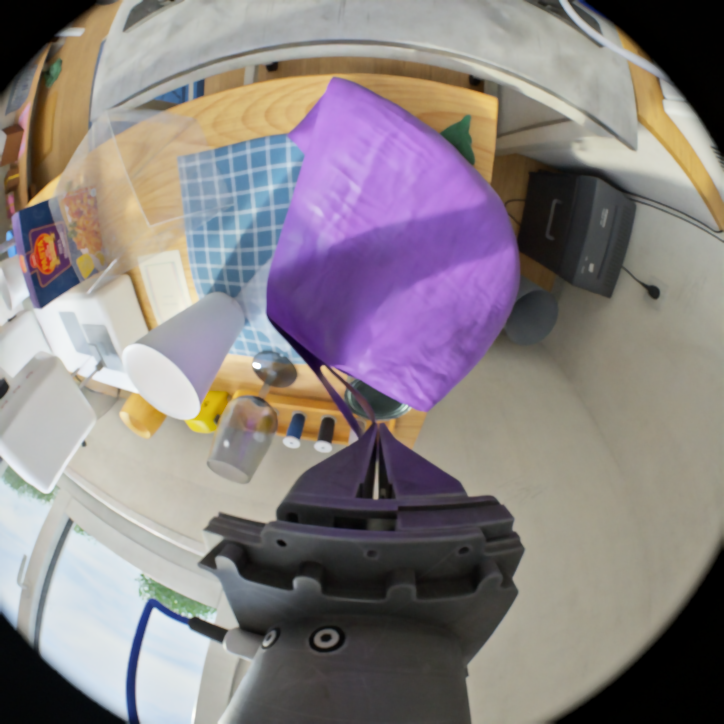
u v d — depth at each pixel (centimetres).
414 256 20.1
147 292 28.9
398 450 9.5
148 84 12.6
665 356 30.9
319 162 15.0
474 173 14.7
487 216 16.8
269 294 20.7
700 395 16.6
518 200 71.1
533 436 56.4
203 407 35.4
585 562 25.5
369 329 23.9
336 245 19.8
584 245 43.9
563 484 43.3
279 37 11.2
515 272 20.6
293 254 20.2
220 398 36.8
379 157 14.3
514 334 82.6
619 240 38.9
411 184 15.6
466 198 15.8
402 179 15.4
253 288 27.3
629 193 32.8
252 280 26.8
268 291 20.8
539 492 43.0
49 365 15.5
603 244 41.6
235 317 27.2
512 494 43.9
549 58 7.2
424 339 22.1
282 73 53.6
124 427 53.0
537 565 29.4
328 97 11.9
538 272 86.1
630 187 30.6
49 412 15.0
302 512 5.8
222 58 12.5
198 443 53.2
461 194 15.6
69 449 17.2
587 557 26.3
